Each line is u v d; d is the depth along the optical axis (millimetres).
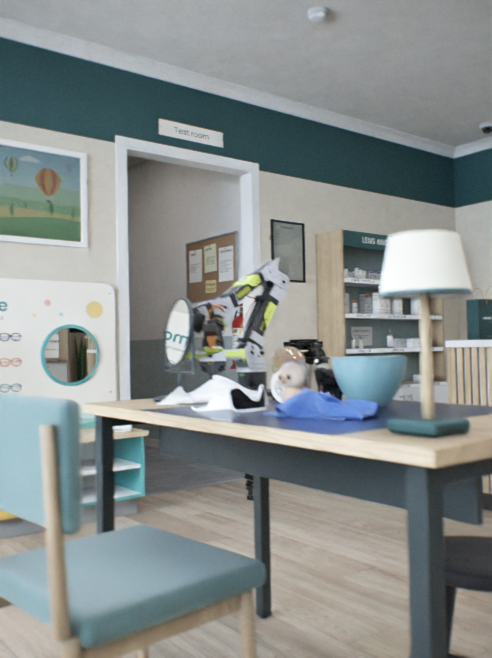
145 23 3616
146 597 1140
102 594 1153
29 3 3386
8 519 3205
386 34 3798
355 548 2919
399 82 4494
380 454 1013
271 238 4695
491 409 1473
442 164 5983
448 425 1057
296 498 3909
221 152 4464
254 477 2205
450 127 5445
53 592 1037
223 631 2088
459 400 3626
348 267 5156
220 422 1351
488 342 3480
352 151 5259
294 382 1552
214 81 4375
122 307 3956
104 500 1841
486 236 5818
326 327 4870
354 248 5206
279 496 3970
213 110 4436
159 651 1957
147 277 6202
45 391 3625
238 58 4075
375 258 5353
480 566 1331
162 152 4167
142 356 6273
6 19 3529
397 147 5603
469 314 3695
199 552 1382
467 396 3587
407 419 1101
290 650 1948
